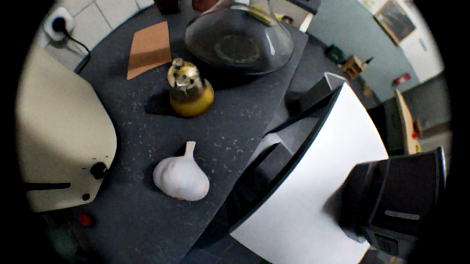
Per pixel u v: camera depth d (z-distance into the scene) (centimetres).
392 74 99.2
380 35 74.5
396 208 6.5
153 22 22.4
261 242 15.0
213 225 85.6
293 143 113.8
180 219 12.5
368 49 110.5
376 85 144.4
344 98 25.9
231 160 15.4
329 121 22.8
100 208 10.3
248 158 15.7
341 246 14.6
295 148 112.6
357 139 22.9
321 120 25.6
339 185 19.1
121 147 13.8
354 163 20.9
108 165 11.0
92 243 7.2
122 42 19.6
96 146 8.8
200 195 10.4
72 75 8.2
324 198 18.1
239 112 17.3
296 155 23.1
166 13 24.2
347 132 22.9
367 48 110.7
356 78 172.1
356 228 12.3
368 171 16.0
